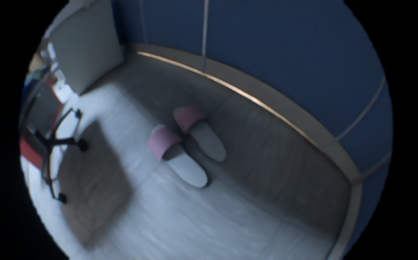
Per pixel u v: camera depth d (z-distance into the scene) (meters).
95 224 0.178
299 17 0.144
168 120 0.437
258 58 0.354
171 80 0.583
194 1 0.285
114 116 0.438
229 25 0.317
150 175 0.321
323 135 0.331
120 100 0.496
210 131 0.396
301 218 0.235
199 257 0.190
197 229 0.244
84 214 0.180
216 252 0.201
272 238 0.213
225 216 0.268
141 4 0.380
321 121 0.311
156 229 0.231
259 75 0.402
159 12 0.401
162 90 0.535
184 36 0.471
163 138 0.326
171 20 0.421
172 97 0.508
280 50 0.277
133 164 0.334
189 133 0.395
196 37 0.441
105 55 0.563
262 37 0.284
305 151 0.386
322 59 0.185
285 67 0.307
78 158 0.301
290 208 0.266
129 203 0.262
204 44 0.448
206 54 0.487
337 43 0.101
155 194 0.291
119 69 0.701
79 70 0.423
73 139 0.261
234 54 0.405
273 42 0.273
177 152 0.349
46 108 0.250
